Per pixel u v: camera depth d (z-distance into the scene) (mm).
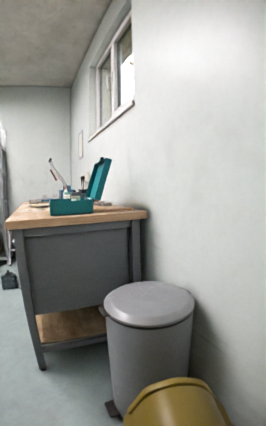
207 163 785
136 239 1236
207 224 810
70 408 834
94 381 1029
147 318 682
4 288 2121
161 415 383
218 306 765
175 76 898
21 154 3235
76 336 1188
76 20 1788
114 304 771
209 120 750
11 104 3082
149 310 716
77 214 1136
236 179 669
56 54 2383
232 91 635
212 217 783
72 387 974
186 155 893
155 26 987
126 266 1278
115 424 757
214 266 783
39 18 1668
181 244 968
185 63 824
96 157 2132
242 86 596
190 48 780
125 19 1442
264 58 504
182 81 859
